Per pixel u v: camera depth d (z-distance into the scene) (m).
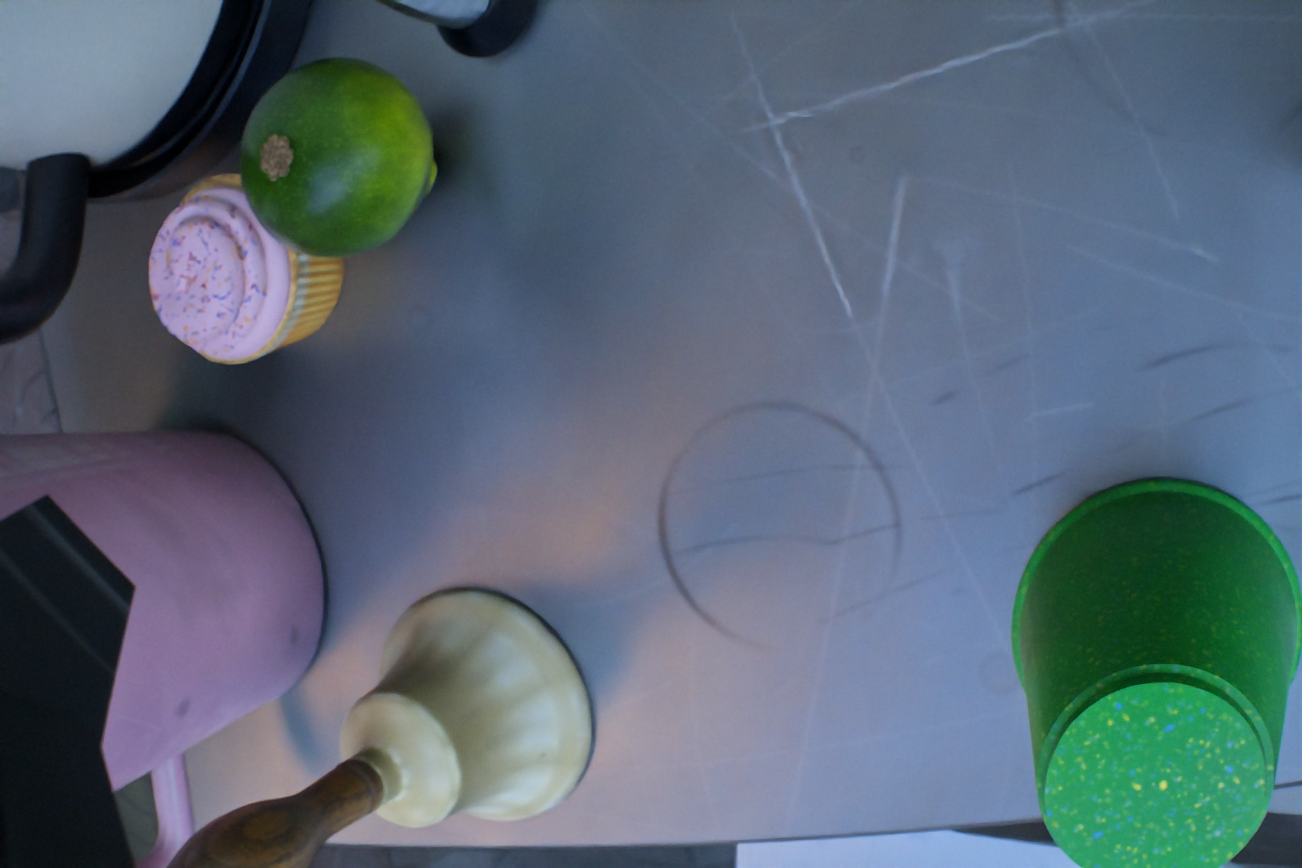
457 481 0.395
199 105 0.390
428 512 0.401
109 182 0.415
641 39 0.347
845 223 0.333
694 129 0.346
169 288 0.366
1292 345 0.291
